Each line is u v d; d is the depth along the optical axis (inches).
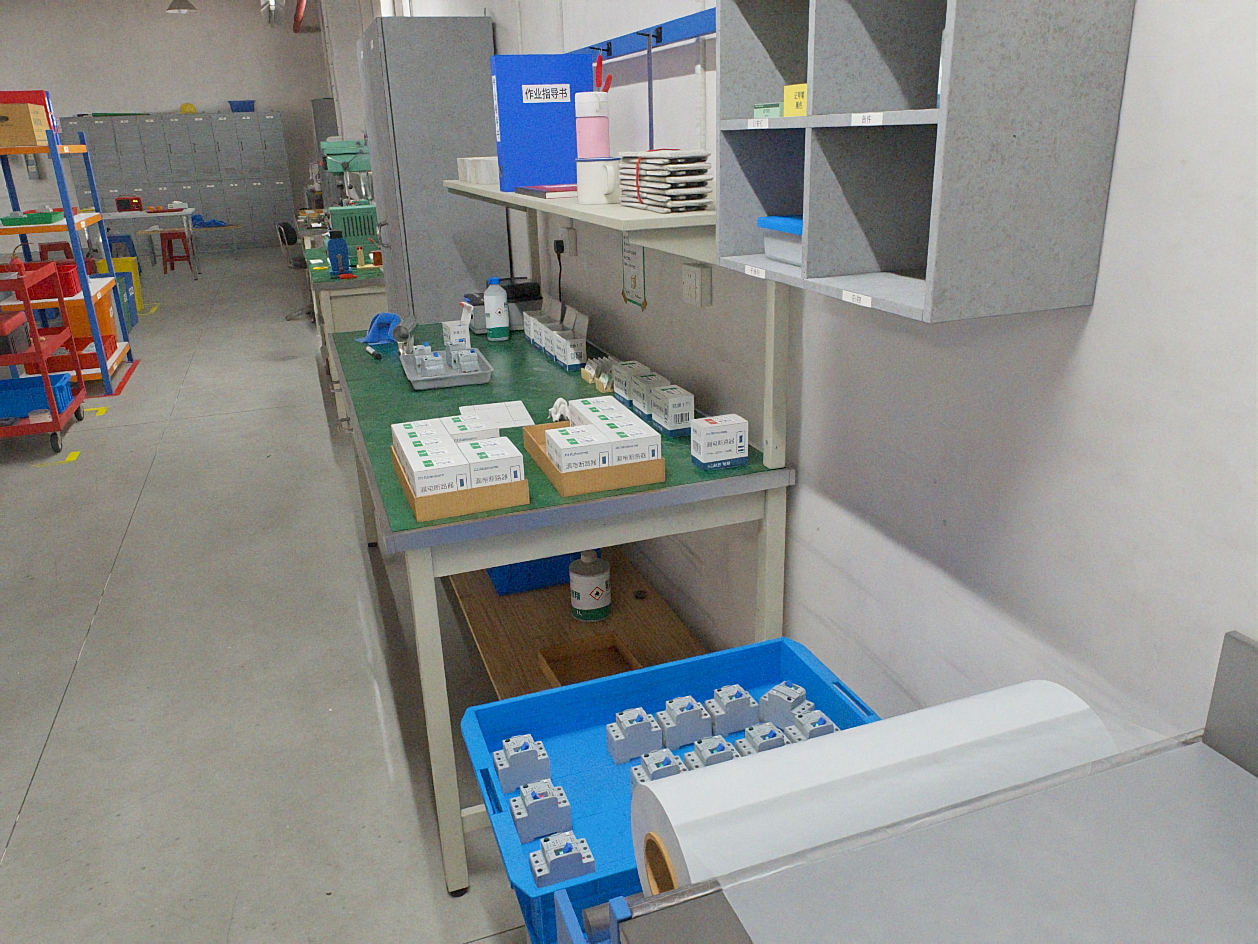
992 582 50.35
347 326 181.04
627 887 45.89
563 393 89.79
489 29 135.51
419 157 137.76
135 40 482.44
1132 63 37.67
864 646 63.84
